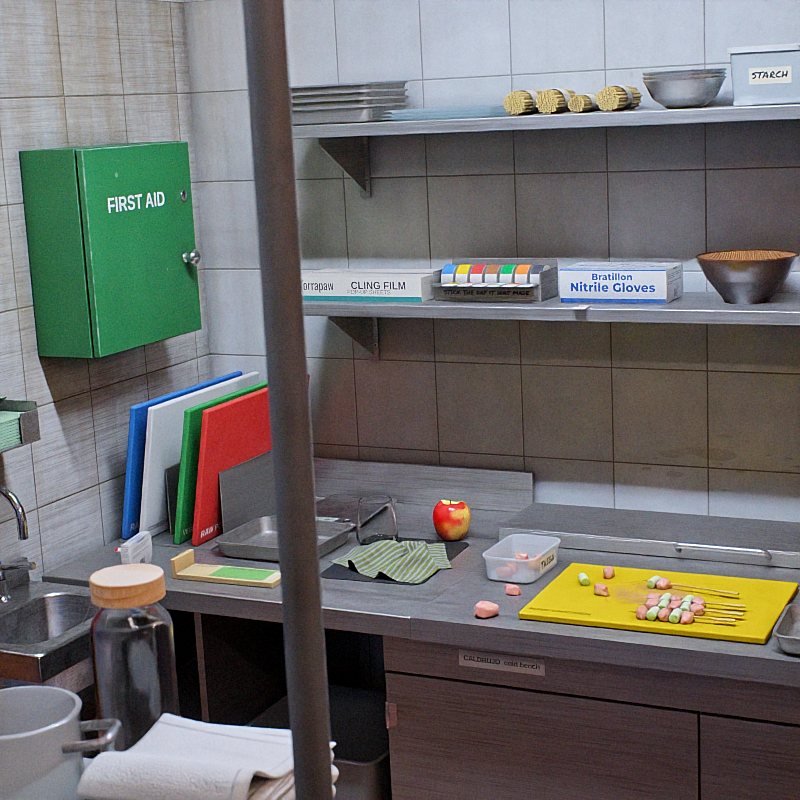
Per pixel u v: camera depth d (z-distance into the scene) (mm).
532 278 2963
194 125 3418
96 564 3007
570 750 2574
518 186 3109
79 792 1058
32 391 2957
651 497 3117
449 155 3162
